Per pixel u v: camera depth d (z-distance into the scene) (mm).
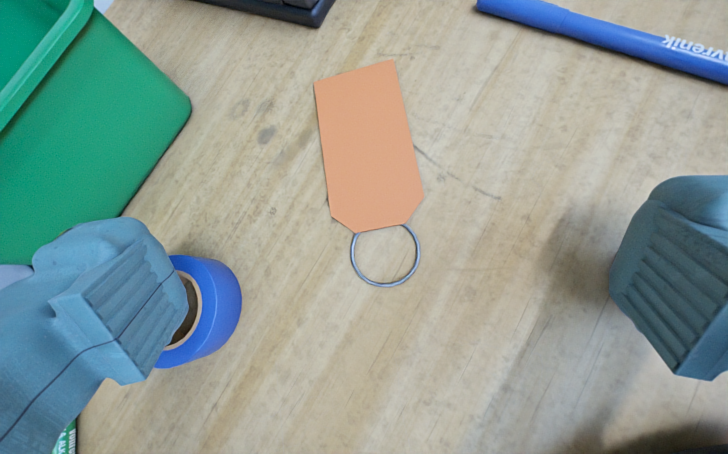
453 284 121
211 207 157
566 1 140
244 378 131
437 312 120
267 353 131
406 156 137
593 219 115
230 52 181
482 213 125
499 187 126
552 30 135
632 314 87
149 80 142
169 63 191
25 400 61
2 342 60
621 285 93
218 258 148
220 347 136
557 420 103
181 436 131
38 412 63
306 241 140
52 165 126
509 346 111
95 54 119
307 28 172
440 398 112
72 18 106
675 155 114
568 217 118
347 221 135
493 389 109
